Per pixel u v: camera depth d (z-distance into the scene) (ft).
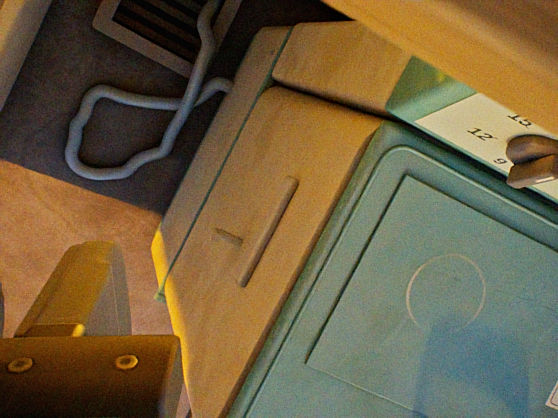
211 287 2.715
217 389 2.198
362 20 0.247
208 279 2.798
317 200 2.124
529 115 0.266
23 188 4.317
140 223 4.522
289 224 2.250
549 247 2.172
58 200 4.378
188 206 3.703
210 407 2.187
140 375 0.406
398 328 2.110
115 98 4.253
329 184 2.093
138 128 4.388
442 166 2.029
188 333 2.726
